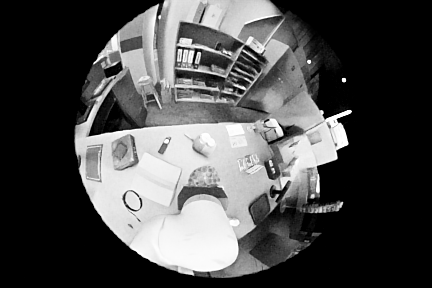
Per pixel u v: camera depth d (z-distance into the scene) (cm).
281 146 50.0
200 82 131.1
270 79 138.5
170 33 53.3
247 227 23.6
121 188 13.0
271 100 224.0
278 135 48.6
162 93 115.4
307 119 55.5
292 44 72.9
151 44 62.2
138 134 25.6
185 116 146.6
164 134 31.1
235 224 21.4
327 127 34.0
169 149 29.5
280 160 45.8
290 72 113.8
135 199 14.5
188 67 92.6
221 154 37.9
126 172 17.2
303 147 59.9
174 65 78.8
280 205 132.7
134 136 24.4
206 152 29.4
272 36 68.7
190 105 163.2
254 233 81.6
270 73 122.1
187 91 138.3
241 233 21.1
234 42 82.4
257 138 54.2
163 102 134.9
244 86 171.1
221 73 124.0
